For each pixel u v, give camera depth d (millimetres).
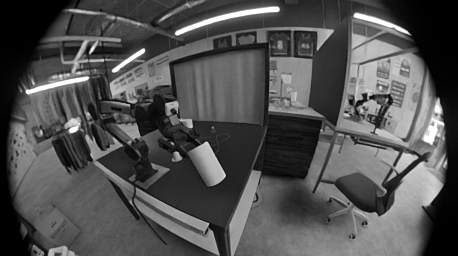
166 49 3677
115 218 1070
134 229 991
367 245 629
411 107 1483
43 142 4072
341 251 681
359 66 1276
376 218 807
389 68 1477
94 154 2747
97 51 2745
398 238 520
